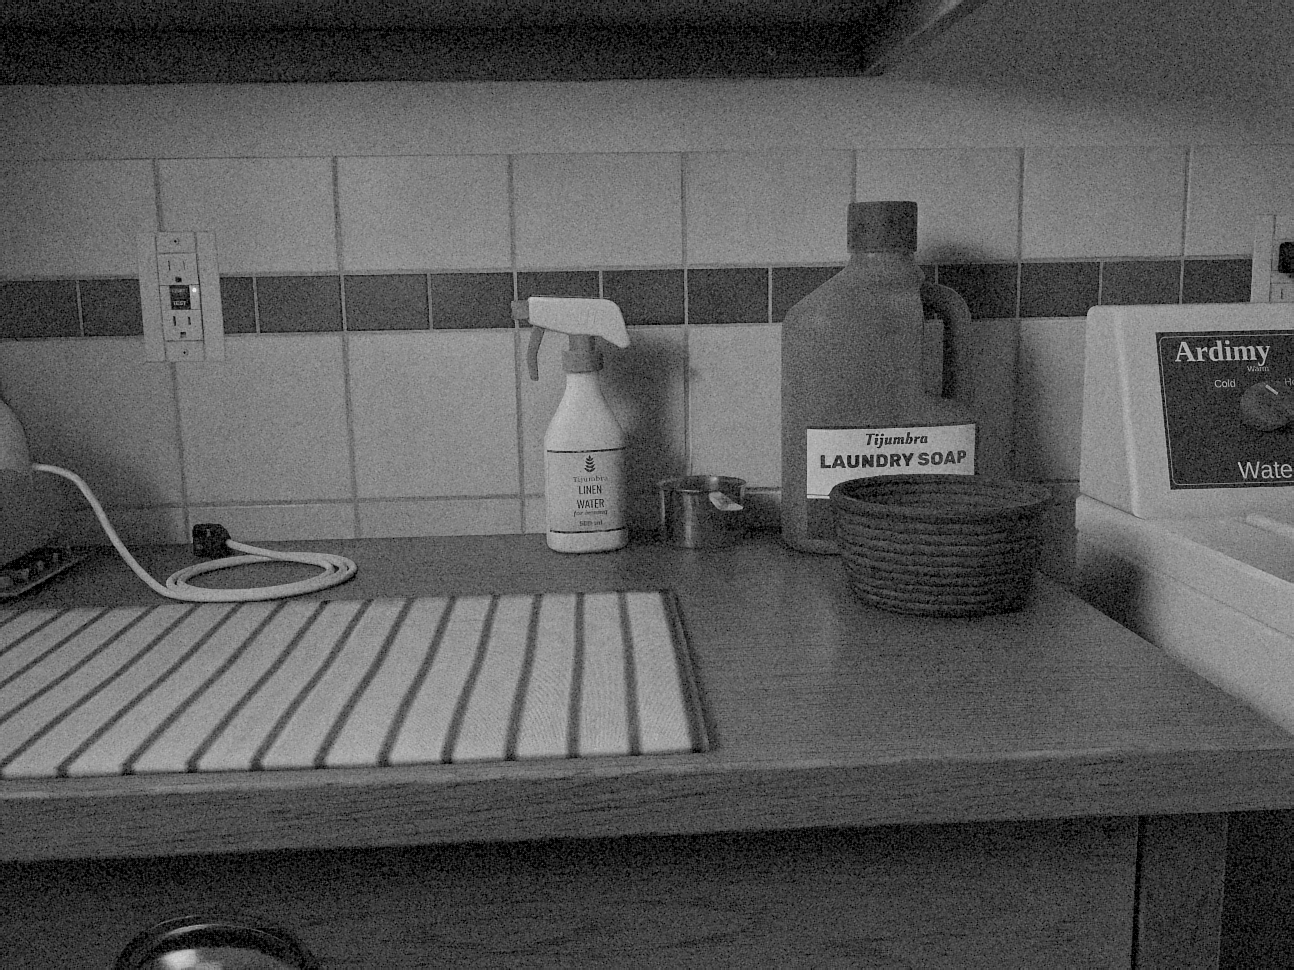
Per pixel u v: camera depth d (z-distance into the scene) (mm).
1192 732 604
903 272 977
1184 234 1106
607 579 937
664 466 1114
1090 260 1106
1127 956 637
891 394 979
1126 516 950
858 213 983
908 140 1081
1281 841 742
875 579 824
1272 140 1100
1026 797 586
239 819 565
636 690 666
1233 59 1086
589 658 724
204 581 954
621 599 857
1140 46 1079
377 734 607
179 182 1048
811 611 836
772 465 1119
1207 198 1100
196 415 1082
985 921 629
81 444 1080
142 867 598
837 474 987
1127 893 631
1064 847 624
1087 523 1020
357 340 1079
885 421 982
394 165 1055
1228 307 962
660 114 1065
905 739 602
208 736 609
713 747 596
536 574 957
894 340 972
